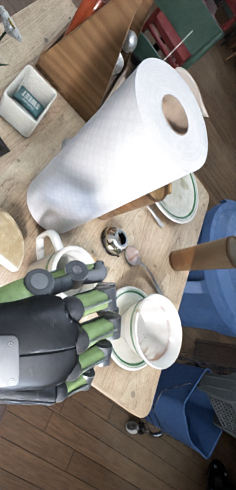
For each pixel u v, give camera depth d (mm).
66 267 163
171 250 581
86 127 259
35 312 133
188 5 765
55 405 1169
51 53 429
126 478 1300
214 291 740
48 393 146
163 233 577
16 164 401
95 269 163
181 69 388
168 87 223
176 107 233
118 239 493
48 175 330
